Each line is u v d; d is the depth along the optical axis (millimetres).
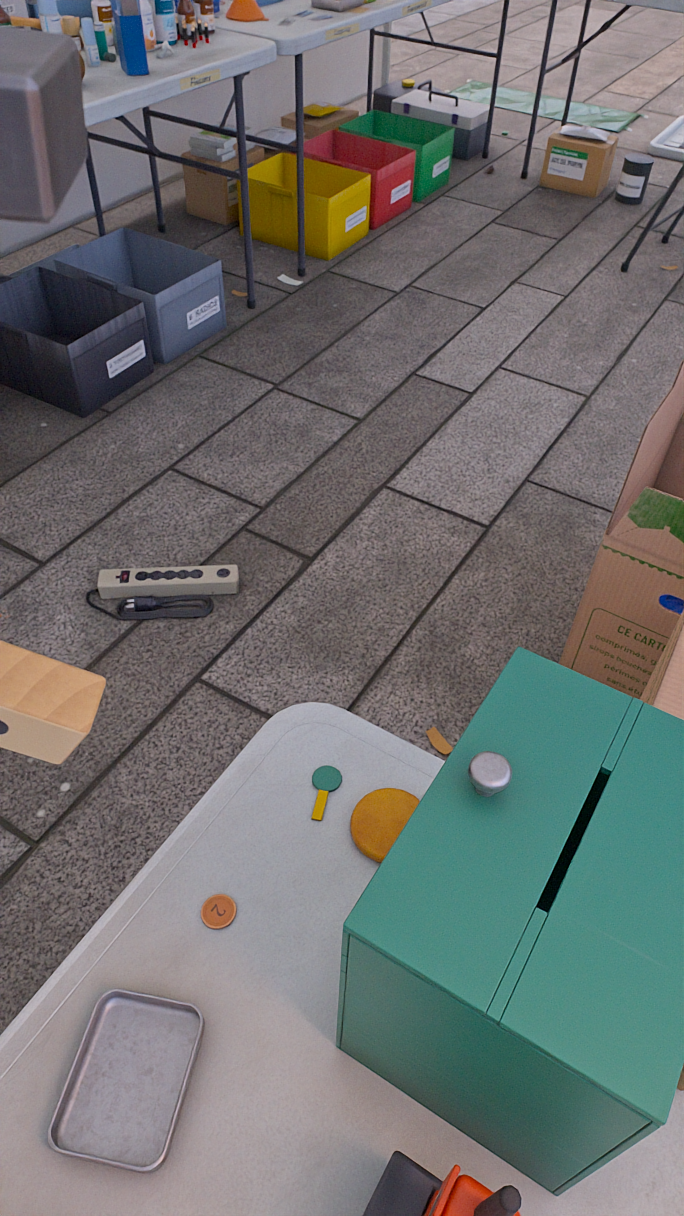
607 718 452
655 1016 345
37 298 2428
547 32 3259
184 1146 471
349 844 605
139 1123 476
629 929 371
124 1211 449
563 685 467
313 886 582
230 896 574
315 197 2853
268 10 2505
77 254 2489
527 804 413
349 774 647
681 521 1062
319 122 3470
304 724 678
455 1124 477
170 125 3167
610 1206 460
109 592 1762
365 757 658
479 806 411
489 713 452
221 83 3313
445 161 3479
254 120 3564
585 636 1282
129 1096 486
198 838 604
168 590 1775
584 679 471
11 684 245
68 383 2173
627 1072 330
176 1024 514
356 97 4143
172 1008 518
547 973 356
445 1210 353
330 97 3964
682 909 378
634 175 3407
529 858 393
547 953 362
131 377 2339
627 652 1254
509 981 353
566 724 448
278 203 2943
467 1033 370
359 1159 470
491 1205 318
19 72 133
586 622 1262
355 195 2970
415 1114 487
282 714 684
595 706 458
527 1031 339
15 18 2025
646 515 1085
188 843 601
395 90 4059
